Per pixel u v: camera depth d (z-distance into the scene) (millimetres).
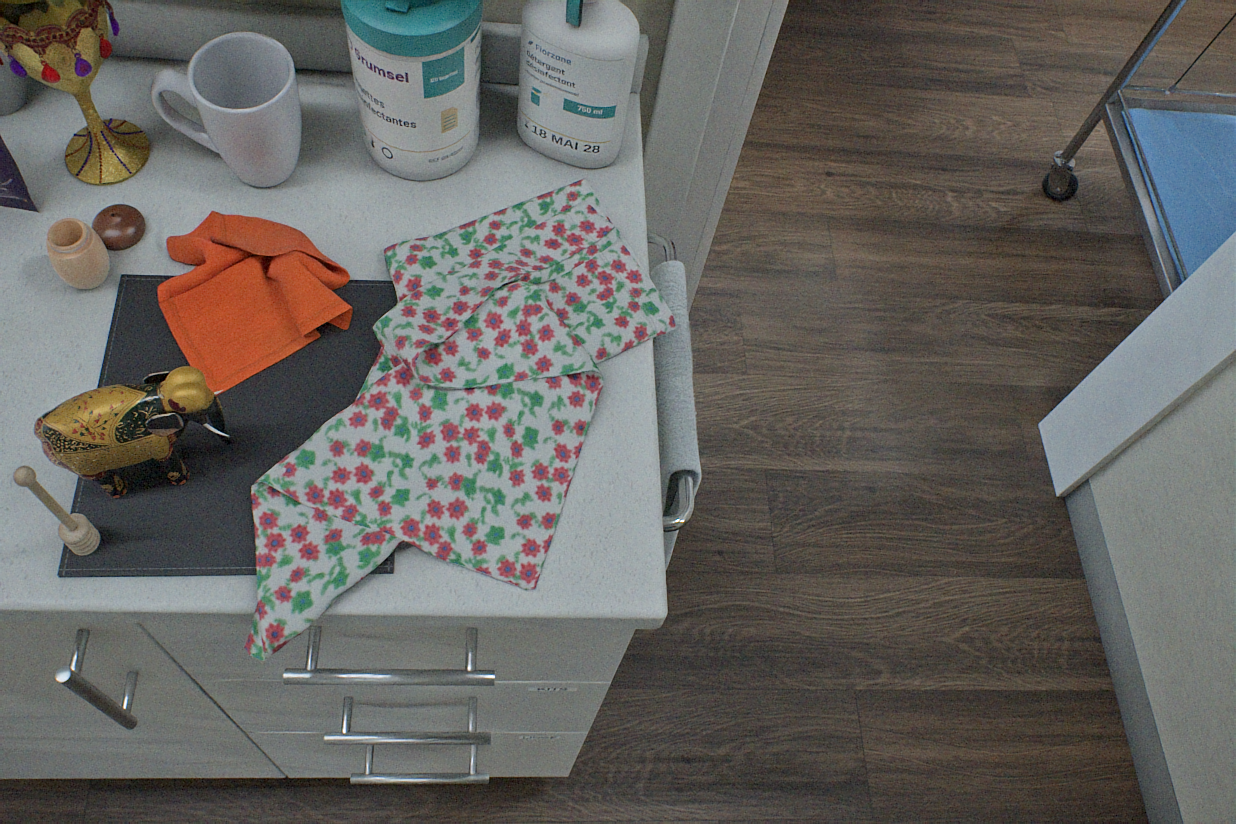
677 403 900
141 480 714
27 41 694
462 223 859
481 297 784
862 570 1728
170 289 776
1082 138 2045
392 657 864
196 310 775
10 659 844
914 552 1755
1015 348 1991
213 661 863
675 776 1532
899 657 1662
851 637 1669
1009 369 1965
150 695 960
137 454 663
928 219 2126
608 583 722
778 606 1680
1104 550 1718
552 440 763
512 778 1504
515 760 1297
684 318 947
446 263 823
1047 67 2398
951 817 1549
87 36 720
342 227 843
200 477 720
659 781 1526
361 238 840
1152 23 2522
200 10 862
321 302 772
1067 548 1793
